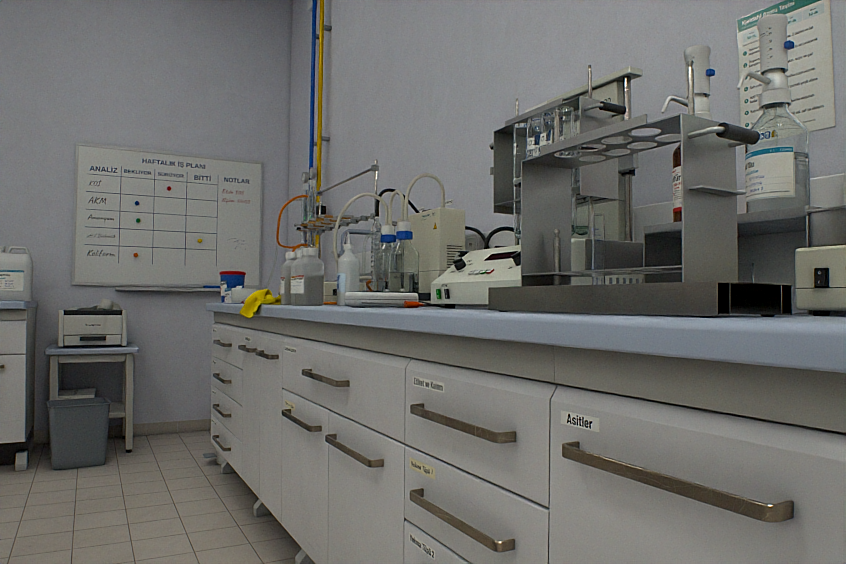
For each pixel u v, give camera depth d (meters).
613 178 1.373
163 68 4.183
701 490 0.613
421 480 1.197
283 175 4.569
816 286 0.823
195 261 4.250
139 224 4.084
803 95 1.257
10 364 3.115
